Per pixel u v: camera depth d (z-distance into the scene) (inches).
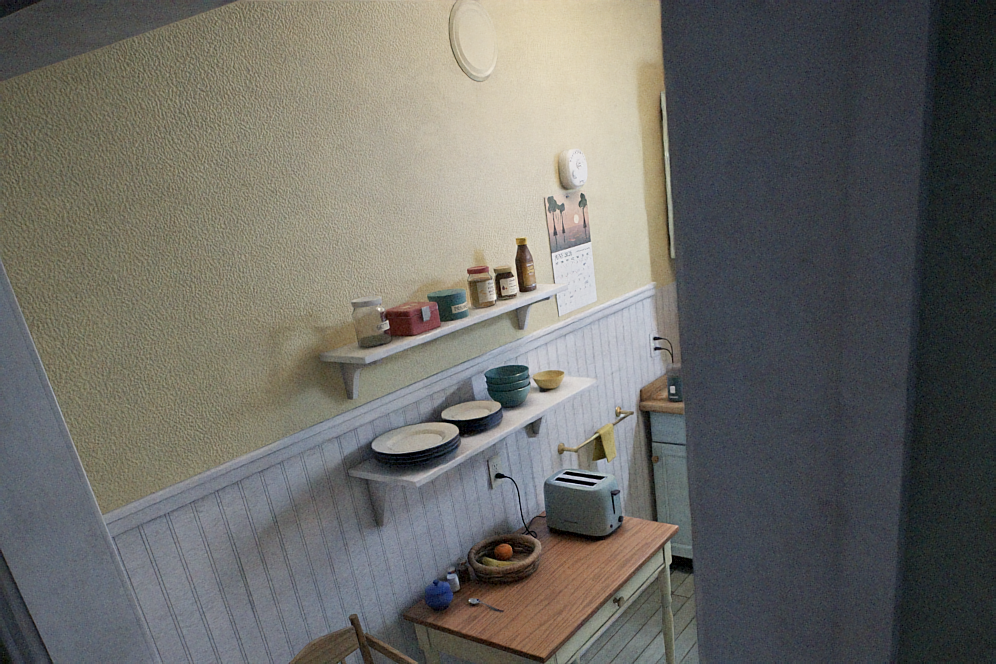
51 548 52.56
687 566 155.79
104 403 64.23
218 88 68.79
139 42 62.86
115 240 63.29
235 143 70.77
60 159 59.26
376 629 93.63
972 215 13.45
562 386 107.25
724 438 17.13
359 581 90.33
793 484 16.69
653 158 134.32
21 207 57.54
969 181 13.28
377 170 84.72
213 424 72.56
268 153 73.64
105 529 55.67
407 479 81.72
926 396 15.05
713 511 17.95
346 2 78.65
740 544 18.05
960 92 12.85
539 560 102.63
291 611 82.80
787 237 14.72
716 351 16.36
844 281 14.46
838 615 17.29
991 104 12.69
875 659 16.98
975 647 16.53
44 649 53.31
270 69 72.69
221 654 76.42
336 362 83.48
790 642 18.37
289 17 73.62
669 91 14.82
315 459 82.83
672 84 14.67
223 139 69.78
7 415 49.39
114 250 63.33
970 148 13.08
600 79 117.87
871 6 12.36
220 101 69.10
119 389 65.08
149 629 69.96
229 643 77.01
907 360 14.15
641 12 125.02
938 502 15.74
